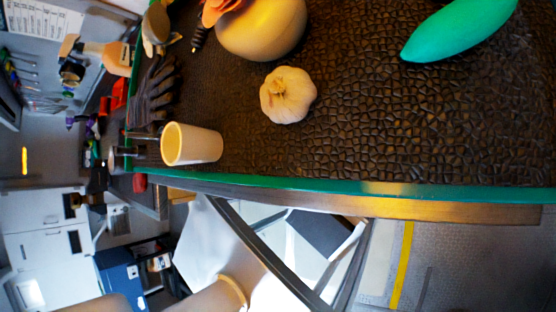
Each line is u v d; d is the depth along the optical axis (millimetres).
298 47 178
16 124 652
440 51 97
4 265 628
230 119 227
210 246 447
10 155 786
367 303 1036
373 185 153
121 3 333
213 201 447
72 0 239
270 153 199
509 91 87
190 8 283
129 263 1391
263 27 128
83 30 359
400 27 128
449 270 795
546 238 480
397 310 932
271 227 1390
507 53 83
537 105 74
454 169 116
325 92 167
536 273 490
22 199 776
